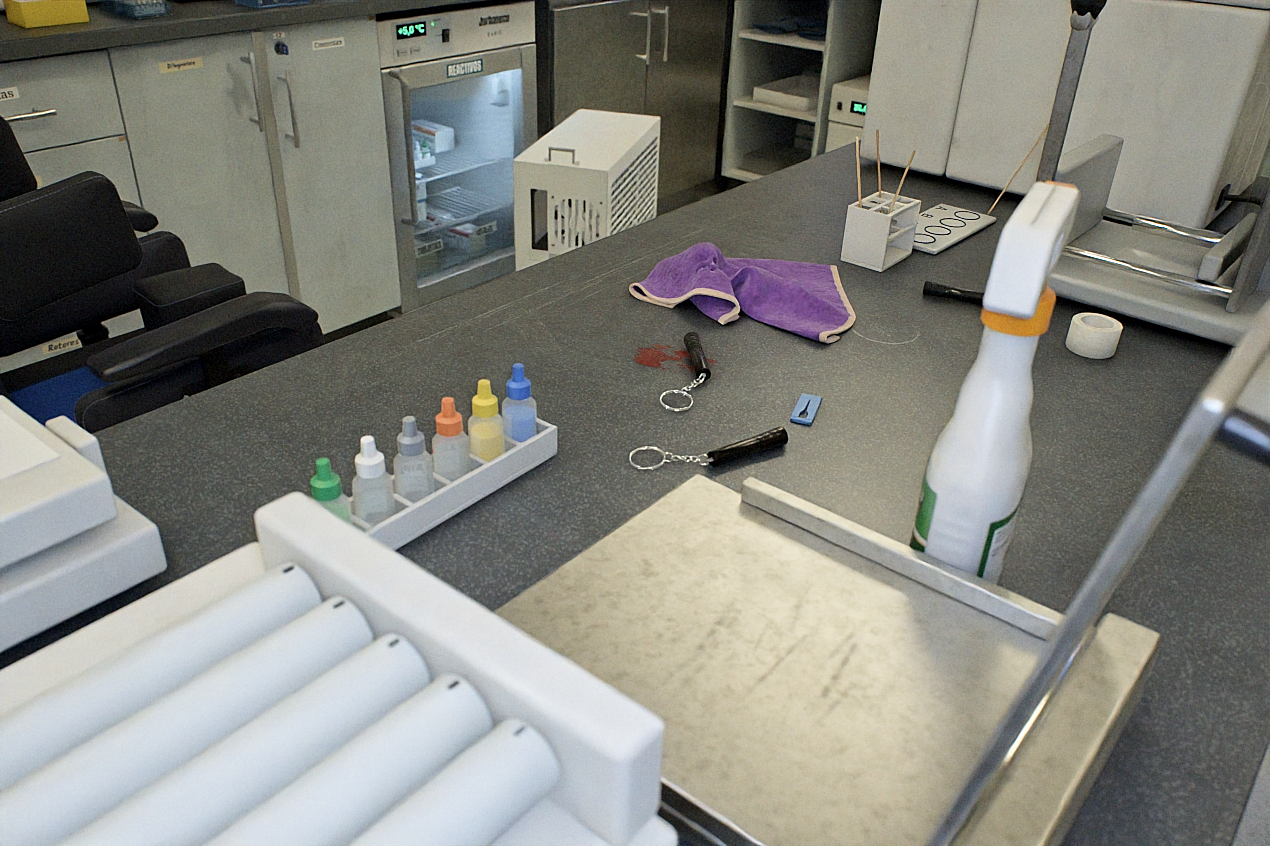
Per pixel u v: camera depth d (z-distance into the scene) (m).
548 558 0.610
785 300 0.924
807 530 0.606
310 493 0.658
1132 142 1.125
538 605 0.540
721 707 0.482
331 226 2.547
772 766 0.453
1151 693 0.531
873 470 0.706
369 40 2.446
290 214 2.444
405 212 2.738
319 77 2.376
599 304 0.931
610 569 0.568
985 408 0.534
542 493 0.668
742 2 3.661
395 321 0.884
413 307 2.880
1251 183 1.297
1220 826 0.461
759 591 0.556
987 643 0.527
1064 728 0.441
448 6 2.696
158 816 0.326
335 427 0.730
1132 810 0.466
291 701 0.369
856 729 0.473
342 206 2.552
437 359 0.826
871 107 1.301
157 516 0.631
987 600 0.543
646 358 0.838
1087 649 0.485
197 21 2.088
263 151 2.331
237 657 0.387
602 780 0.352
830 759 0.457
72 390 1.547
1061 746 0.432
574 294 0.948
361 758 0.347
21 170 1.497
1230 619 0.584
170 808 0.328
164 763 0.354
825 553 0.587
